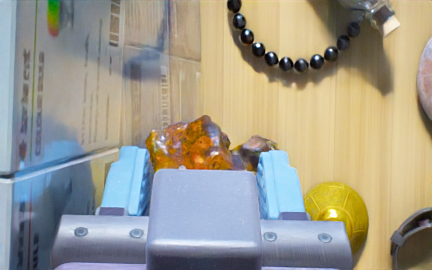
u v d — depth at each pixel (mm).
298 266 215
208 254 184
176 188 203
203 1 555
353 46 541
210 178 208
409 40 535
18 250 210
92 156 276
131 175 259
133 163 266
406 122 539
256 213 196
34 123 216
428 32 533
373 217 547
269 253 216
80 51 254
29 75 210
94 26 268
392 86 539
